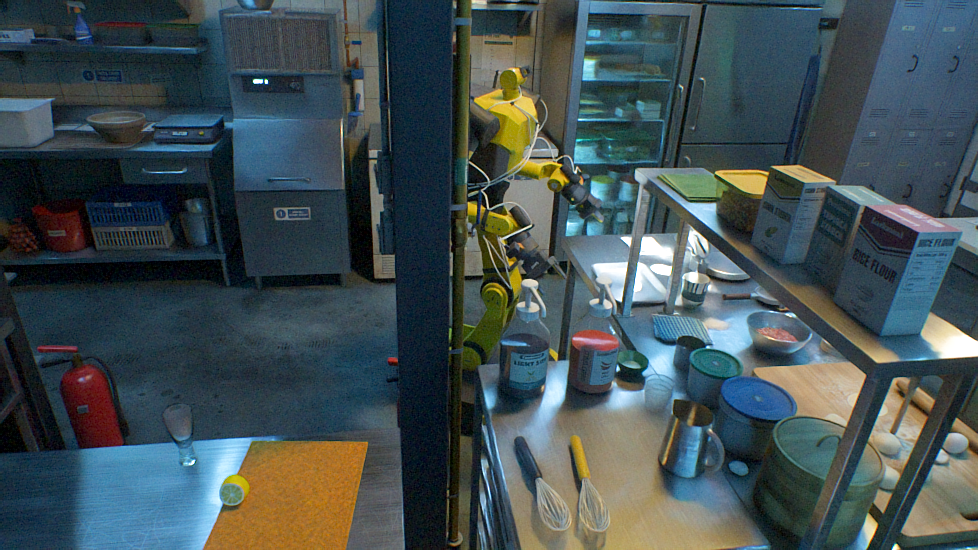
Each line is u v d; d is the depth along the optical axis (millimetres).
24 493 1377
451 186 1625
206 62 3784
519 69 2116
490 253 2335
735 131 3700
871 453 1135
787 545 1142
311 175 3445
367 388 2899
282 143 3434
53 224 3491
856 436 936
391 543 1293
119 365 2990
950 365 890
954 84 4090
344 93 3742
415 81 1357
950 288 4090
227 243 3783
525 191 3698
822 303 1021
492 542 1561
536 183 3685
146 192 3797
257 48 3301
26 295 3564
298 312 3503
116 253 3600
